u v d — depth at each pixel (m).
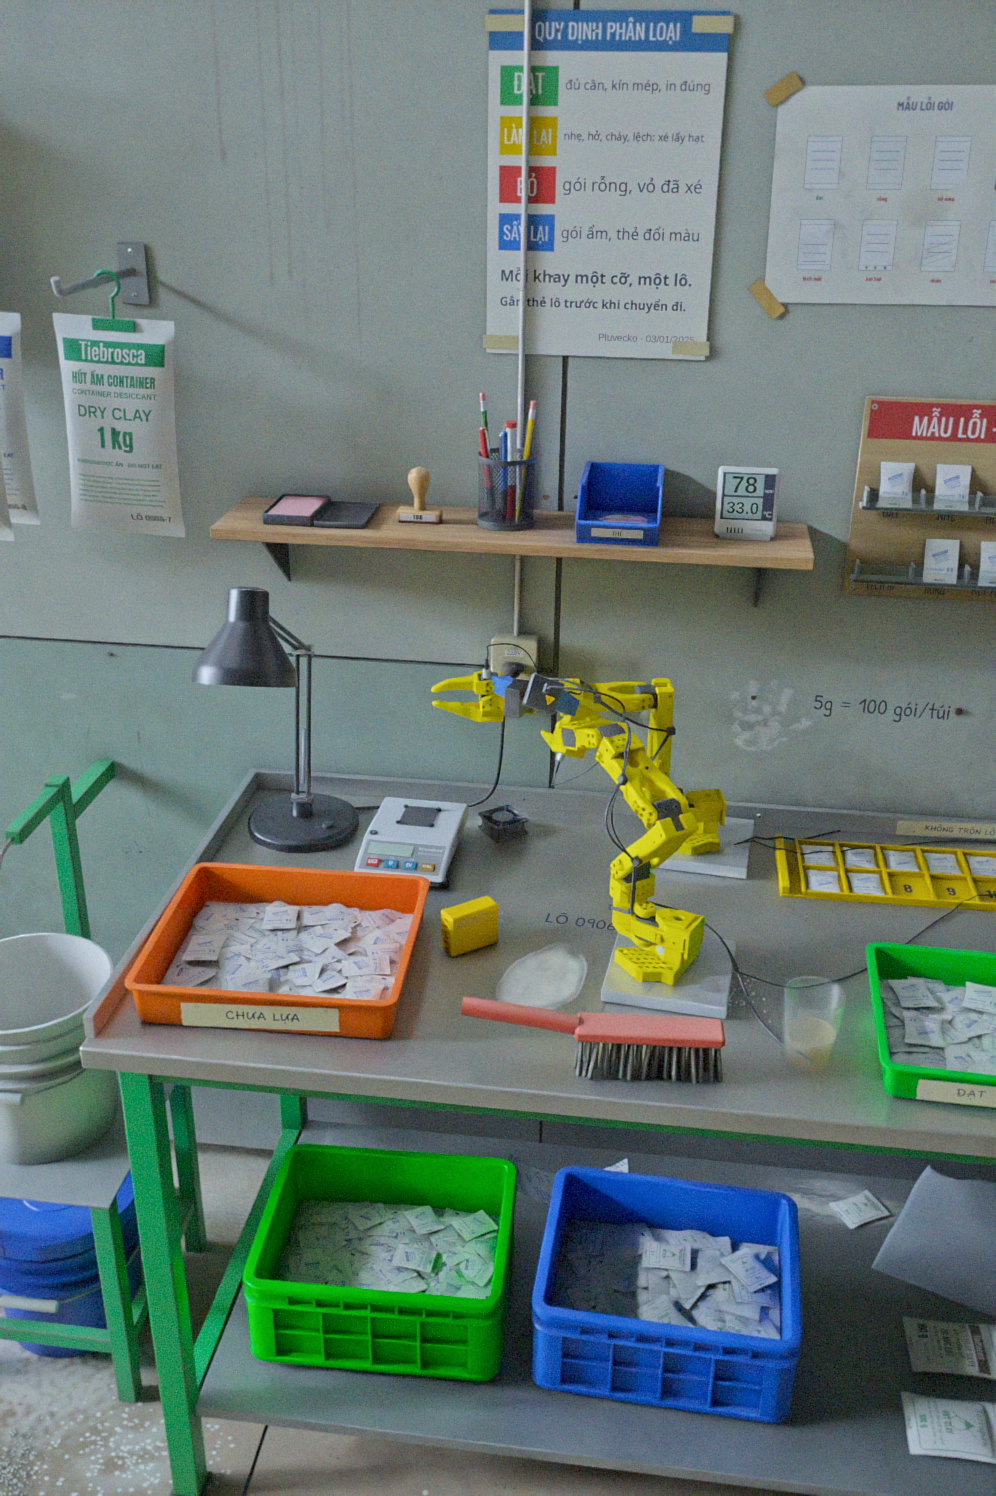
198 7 1.779
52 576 2.147
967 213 1.759
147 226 1.904
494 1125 2.488
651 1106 1.548
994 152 1.727
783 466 1.926
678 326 1.862
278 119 1.823
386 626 2.107
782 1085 1.578
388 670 2.138
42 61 1.832
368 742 2.195
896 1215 2.286
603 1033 1.560
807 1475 1.851
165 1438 2.082
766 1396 1.889
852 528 1.937
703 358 1.876
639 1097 1.556
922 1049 1.619
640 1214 2.154
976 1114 1.537
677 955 1.725
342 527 1.897
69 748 2.274
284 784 2.229
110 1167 2.040
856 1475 1.852
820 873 1.997
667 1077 1.582
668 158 1.777
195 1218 2.381
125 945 2.429
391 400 1.960
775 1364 1.860
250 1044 1.634
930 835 2.114
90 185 1.891
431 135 1.806
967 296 1.800
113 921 2.410
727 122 1.753
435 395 1.949
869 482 1.907
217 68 1.807
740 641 2.042
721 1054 1.628
